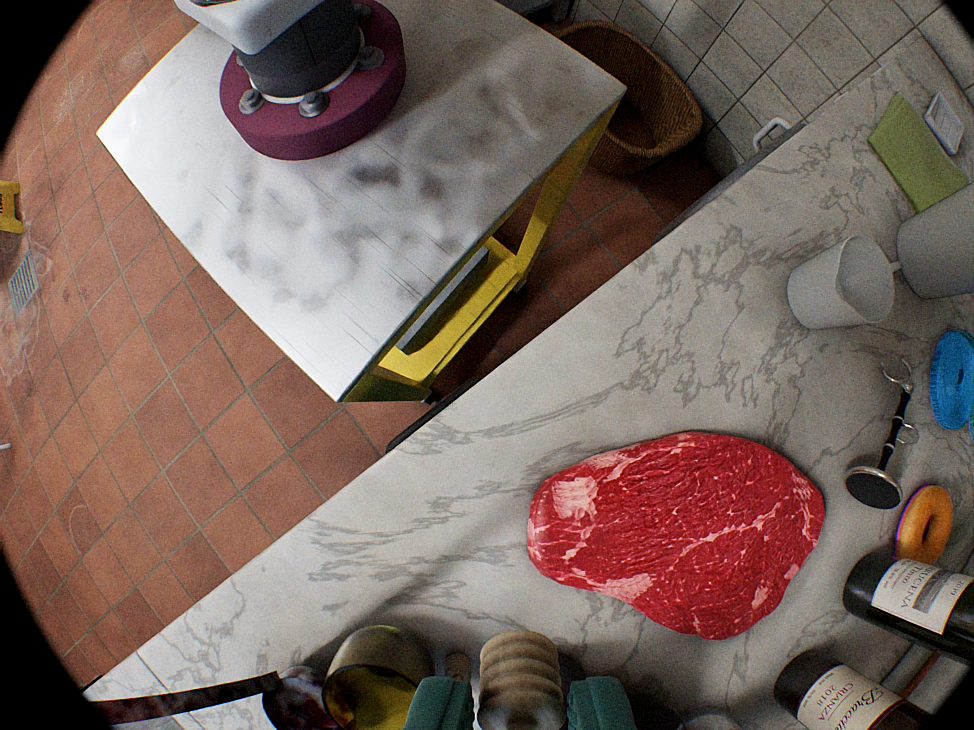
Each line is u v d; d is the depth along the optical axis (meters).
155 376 1.168
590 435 0.379
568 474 0.359
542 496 0.355
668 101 1.248
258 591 0.337
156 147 0.362
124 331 1.165
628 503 0.359
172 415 1.165
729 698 0.369
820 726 0.279
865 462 0.406
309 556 0.346
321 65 0.307
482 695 0.095
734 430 0.392
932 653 0.342
